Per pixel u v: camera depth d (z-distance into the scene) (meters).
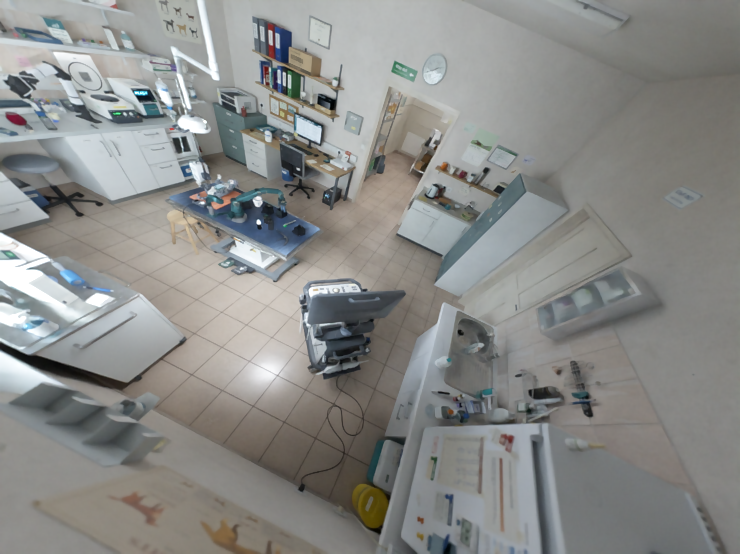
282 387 1.952
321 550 0.723
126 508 0.455
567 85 2.368
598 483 0.621
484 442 0.860
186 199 2.102
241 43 3.184
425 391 1.478
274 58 2.969
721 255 0.950
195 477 0.791
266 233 2.121
